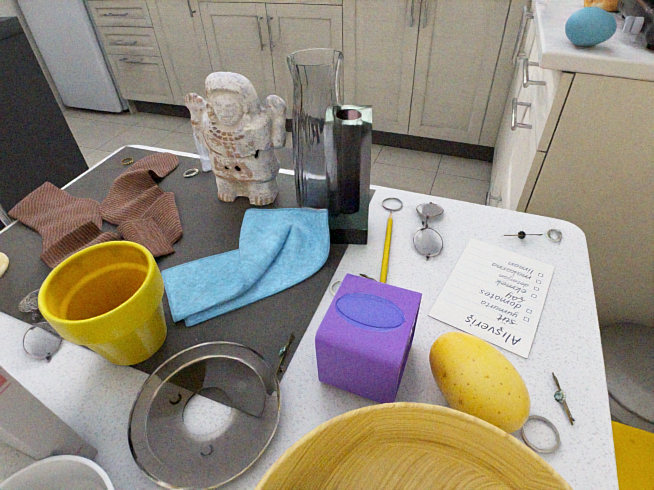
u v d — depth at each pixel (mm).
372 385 330
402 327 317
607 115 645
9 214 572
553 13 808
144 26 2196
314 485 276
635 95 610
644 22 617
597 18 586
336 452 281
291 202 584
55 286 354
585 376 362
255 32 1997
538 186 772
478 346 327
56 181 1137
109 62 2480
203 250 513
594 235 795
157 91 2479
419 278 463
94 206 590
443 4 1617
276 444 329
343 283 355
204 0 1972
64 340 415
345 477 285
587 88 631
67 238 508
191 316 430
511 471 261
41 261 509
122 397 365
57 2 2222
